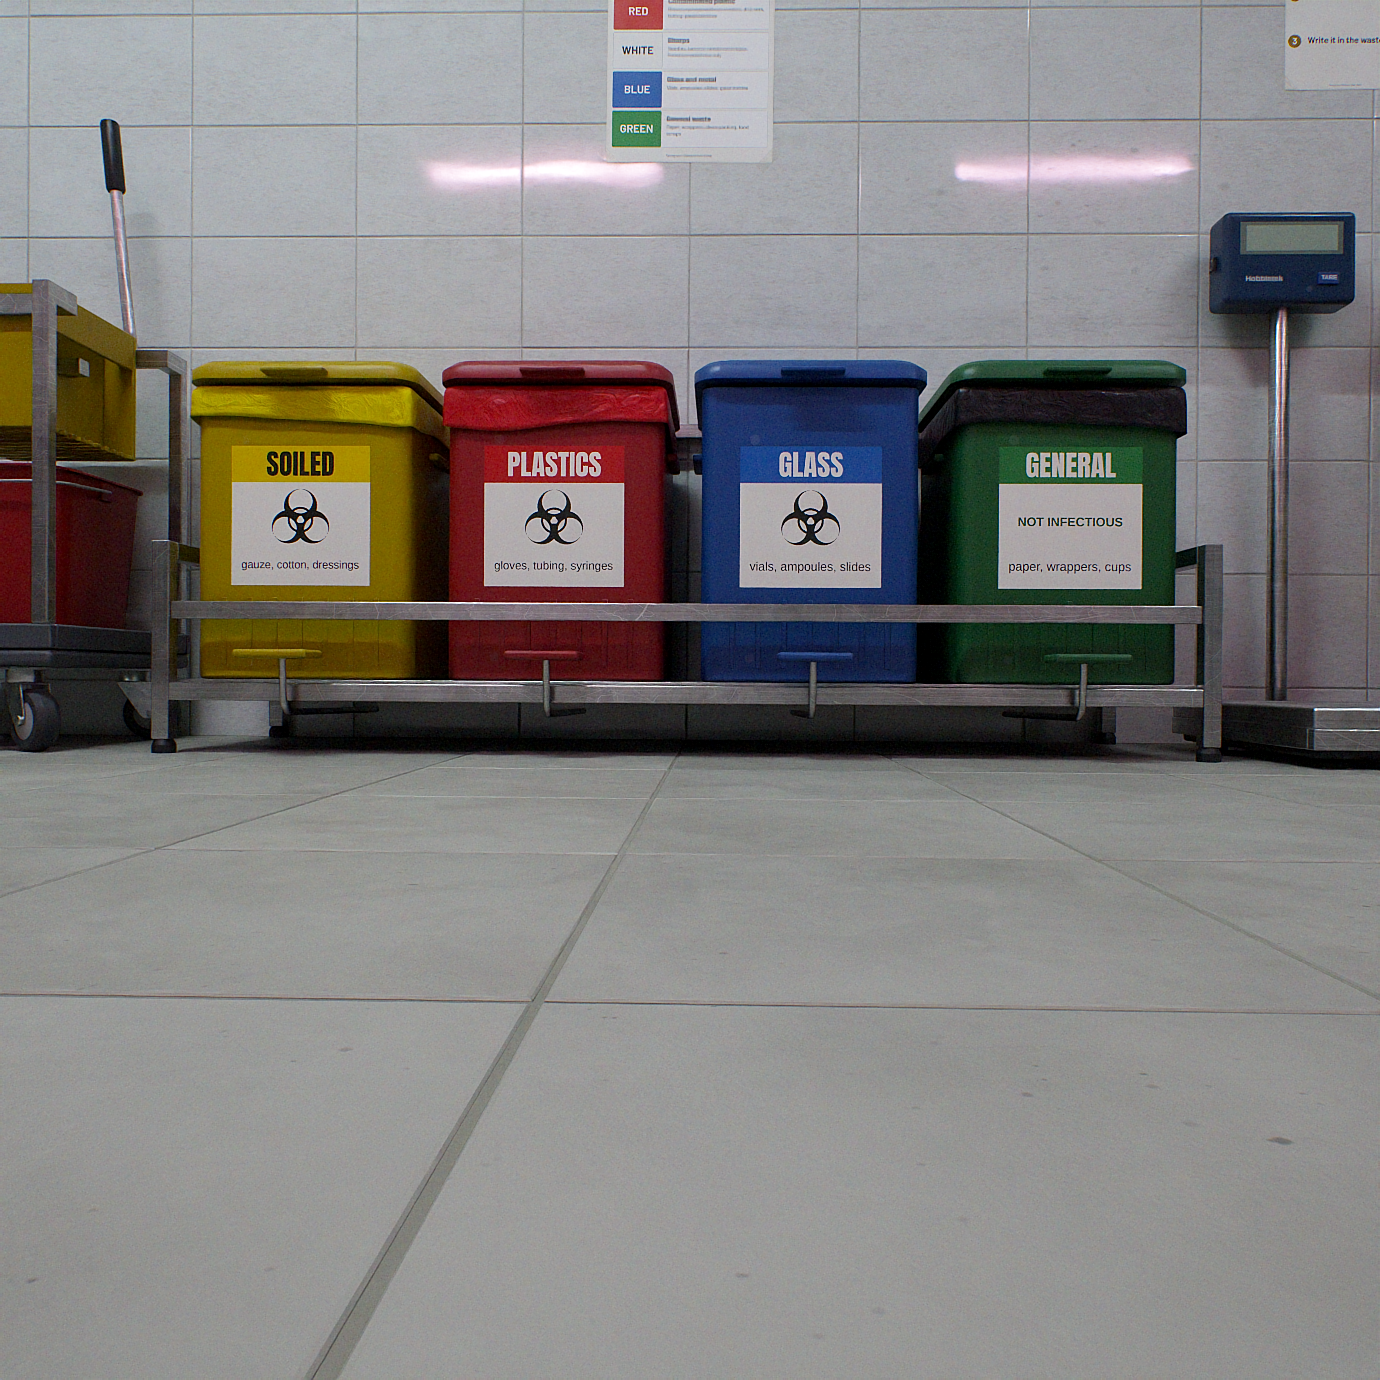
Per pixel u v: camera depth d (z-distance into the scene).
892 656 1.467
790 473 1.468
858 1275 0.195
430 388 1.549
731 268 1.847
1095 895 0.541
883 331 1.841
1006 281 1.836
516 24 1.854
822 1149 0.247
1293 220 1.730
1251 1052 0.313
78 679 1.881
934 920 0.482
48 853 0.645
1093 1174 0.235
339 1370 0.170
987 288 1.836
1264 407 1.826
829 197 1.842
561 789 1.030
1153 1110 0.271
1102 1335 0.178
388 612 1.454
